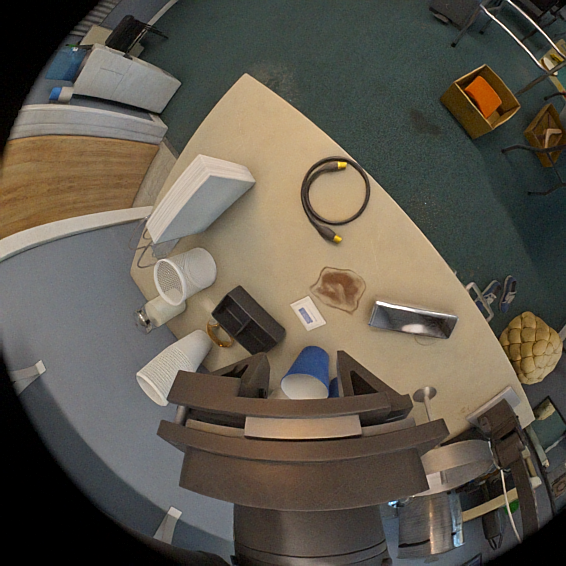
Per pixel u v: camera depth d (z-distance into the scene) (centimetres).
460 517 17.1
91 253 33.9
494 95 73.7
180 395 5.8
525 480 10.8
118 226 47.6
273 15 88.1
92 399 15.3
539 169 93.6
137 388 27.1
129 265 45.2
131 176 116.6
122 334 32.2
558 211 96.8
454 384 38.0
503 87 68.7
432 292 33.9
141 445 17.8
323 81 102.6
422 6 72.0
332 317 37.2
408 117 102.5
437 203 112.3
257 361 10.3
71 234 28.1
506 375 36.1
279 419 5.9
